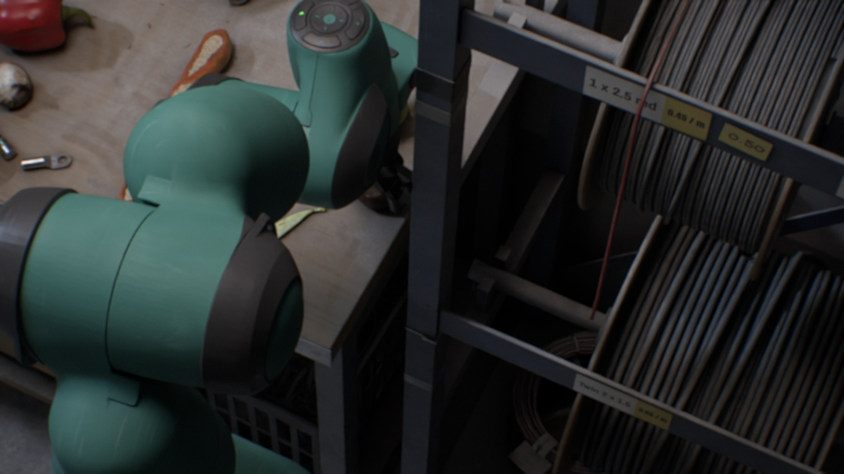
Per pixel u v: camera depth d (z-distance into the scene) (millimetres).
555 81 1404
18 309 1129
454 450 2488
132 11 1925
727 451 1764
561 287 2599
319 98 1475
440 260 1710
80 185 1806
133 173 1175
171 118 1167
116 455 1146
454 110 1503
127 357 1121
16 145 1829
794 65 1535
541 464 2332
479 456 2484
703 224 1629
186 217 1139
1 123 1843
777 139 1335
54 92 1865
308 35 1473
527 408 2366
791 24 1554
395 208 1787
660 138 1563
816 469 1861
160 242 1114
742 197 1568
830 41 1545
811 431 1896
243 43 1906
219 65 1866
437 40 1425
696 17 1560
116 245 1111
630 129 1581
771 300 1931
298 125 1281
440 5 1386
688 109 1354
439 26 1408
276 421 2261
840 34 1553
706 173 1569
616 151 1596
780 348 1916
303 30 1477
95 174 1813
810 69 1532
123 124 1847
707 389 1922
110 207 1137
